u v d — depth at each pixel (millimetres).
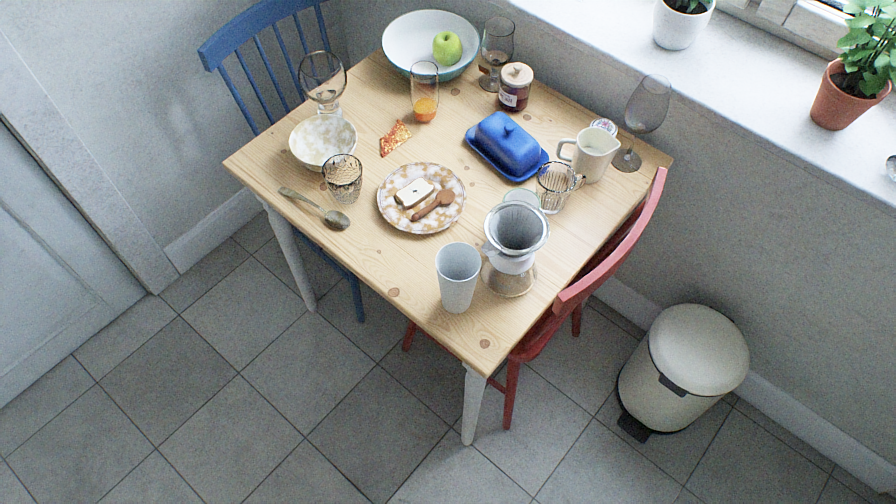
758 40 1359
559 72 1500
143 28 1470
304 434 1785
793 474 1738
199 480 1715
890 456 1610
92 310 1868
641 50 1338
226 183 2004
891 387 1450
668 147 1424
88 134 1517
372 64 1539
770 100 1261
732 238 1477
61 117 1414
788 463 1754
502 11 1493
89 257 1742
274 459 1747
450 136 1414
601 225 1287
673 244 1633
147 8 1449
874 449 1634
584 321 1984
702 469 1743
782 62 1322
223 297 2018
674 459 1757
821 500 1702
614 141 1285
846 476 1736
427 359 1910
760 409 1828
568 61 1457
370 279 1213
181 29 1551
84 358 1902
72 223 1632
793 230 1341
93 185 1586
